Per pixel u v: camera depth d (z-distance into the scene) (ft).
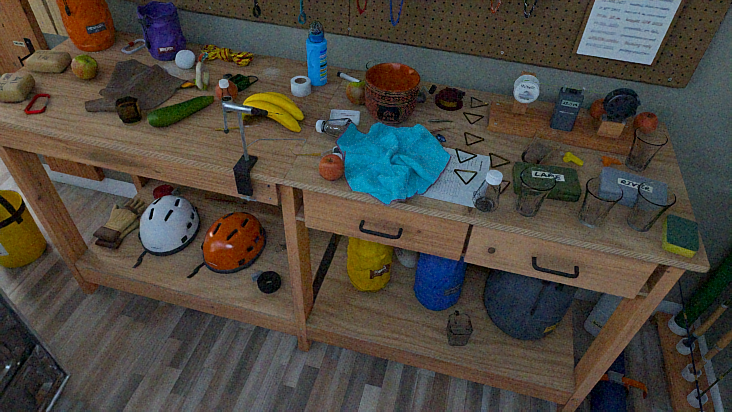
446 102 4.771
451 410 5.657
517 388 5.457
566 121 4.442
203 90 4.877
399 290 6.041
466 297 6.005
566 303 5.158
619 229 3.717
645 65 4.465
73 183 8.069
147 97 4.731
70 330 6.189
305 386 5.794
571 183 3.906
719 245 5.690
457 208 3.811
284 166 4.088
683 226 3.618
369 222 4.119
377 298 5.943
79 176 7.751
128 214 6.574
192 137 4.322
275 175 4.003
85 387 5.671
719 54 4.313
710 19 4.077
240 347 6.121
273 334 6.271
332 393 5.746
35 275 6.771
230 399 5.645
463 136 4.494
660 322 6.362
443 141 4.416
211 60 5.314
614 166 4.268
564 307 5.164
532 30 4.513
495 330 5.688
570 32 4.439
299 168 4.078
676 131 4.894
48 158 7.640
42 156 7.852
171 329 6.261
